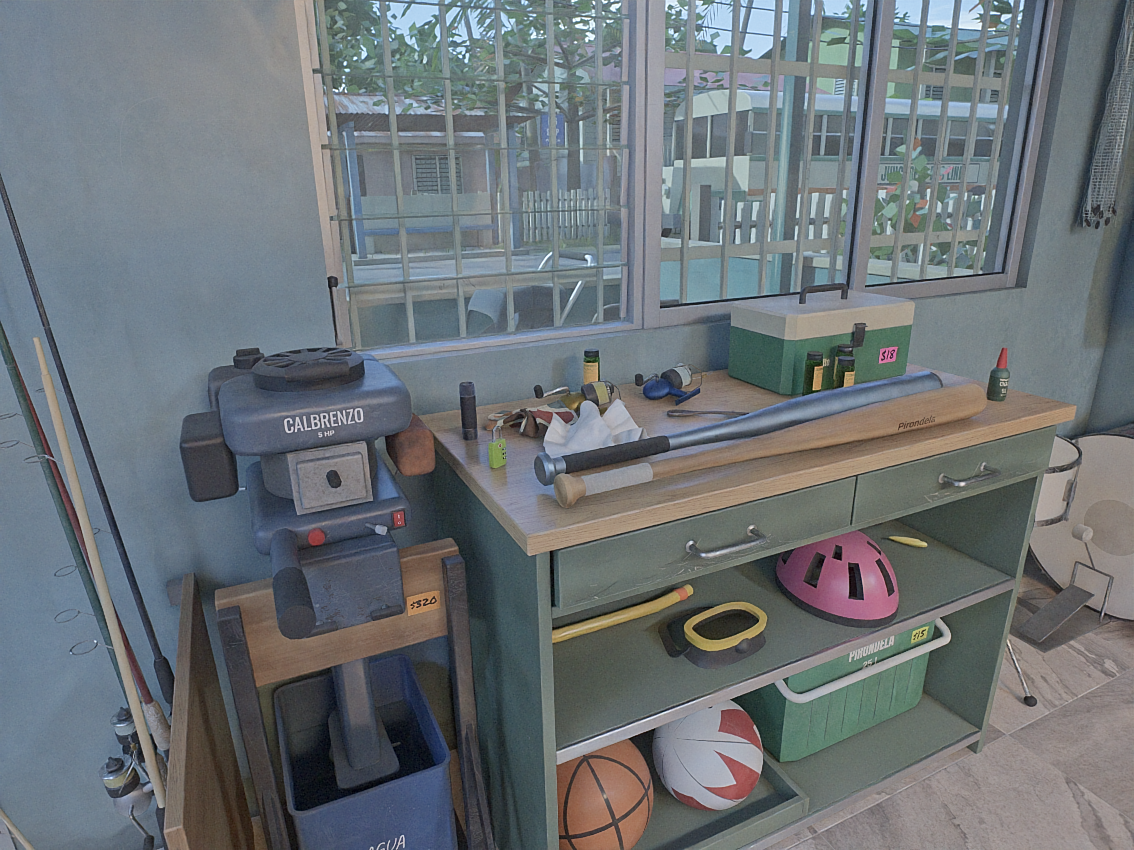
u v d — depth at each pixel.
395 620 1.058
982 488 1.312
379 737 1.307
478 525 1.156
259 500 1.027
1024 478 1.364
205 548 1.293
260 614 0.965
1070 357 2.299
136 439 1.192
